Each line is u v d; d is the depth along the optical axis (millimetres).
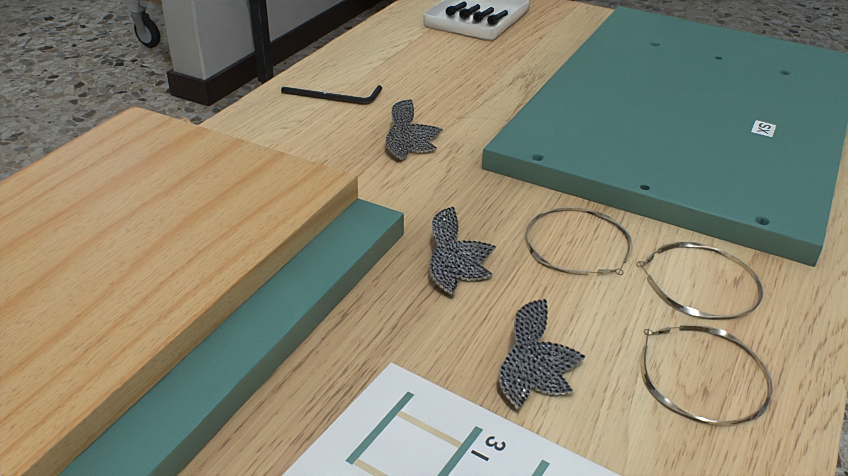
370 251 494
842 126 629
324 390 422
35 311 414
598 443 397
